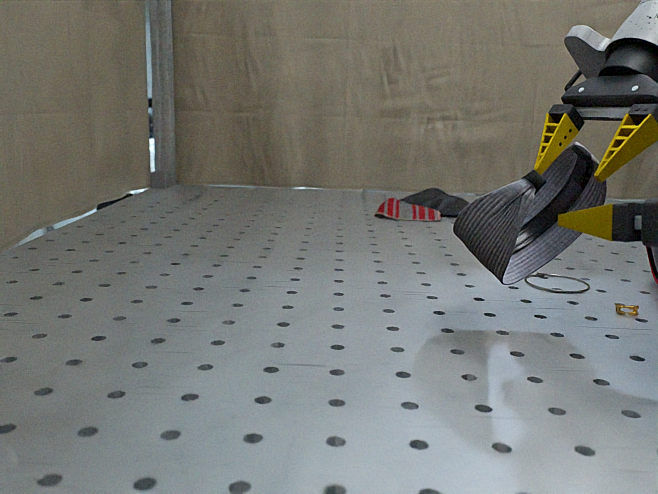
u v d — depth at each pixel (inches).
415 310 25.15
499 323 23.98
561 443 15.49
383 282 29.12
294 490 13.24
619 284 30.04
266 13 55.80
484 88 57.66
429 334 22.56
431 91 57.13
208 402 16.93
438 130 58.02
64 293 25.72
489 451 15.01
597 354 21.26
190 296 25.91
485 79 57.47
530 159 58.77
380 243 37.05
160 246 34.37
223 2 55.95
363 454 14.69
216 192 54.88
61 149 39.59
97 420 15.79
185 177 59.18
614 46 24.75
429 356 20.58
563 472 14.25
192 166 58.93
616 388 18.69
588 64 25.70
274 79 57.03
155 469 13.81
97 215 42.53
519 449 15.15
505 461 14.61
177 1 55.62
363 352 20.72
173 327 22.35
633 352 21.55
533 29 56.15
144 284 27.33
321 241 37.03
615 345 22.14
